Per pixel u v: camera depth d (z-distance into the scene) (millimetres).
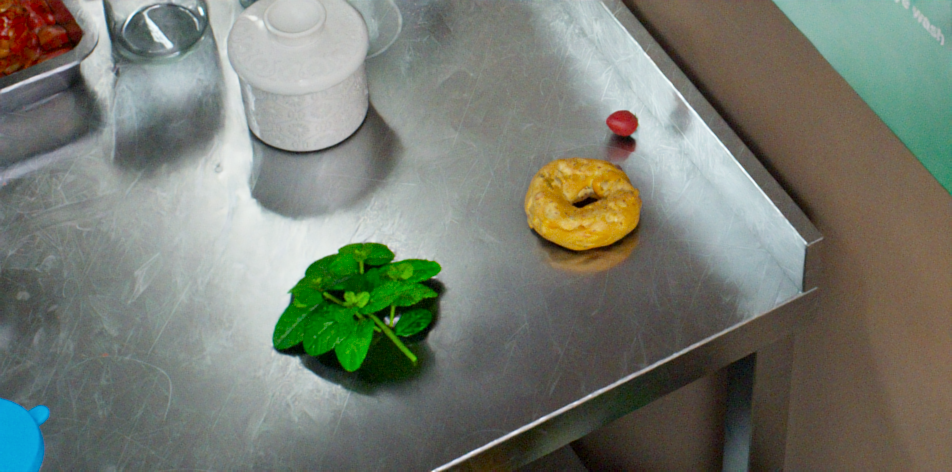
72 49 2055
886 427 1990
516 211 1983
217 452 1802
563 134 2046
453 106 2062
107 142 2013
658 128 2057
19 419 1701
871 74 1466
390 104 2060
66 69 2028
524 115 2059
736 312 1921
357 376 1857
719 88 2023
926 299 1838
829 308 1999
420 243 1954
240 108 2048
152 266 1923
